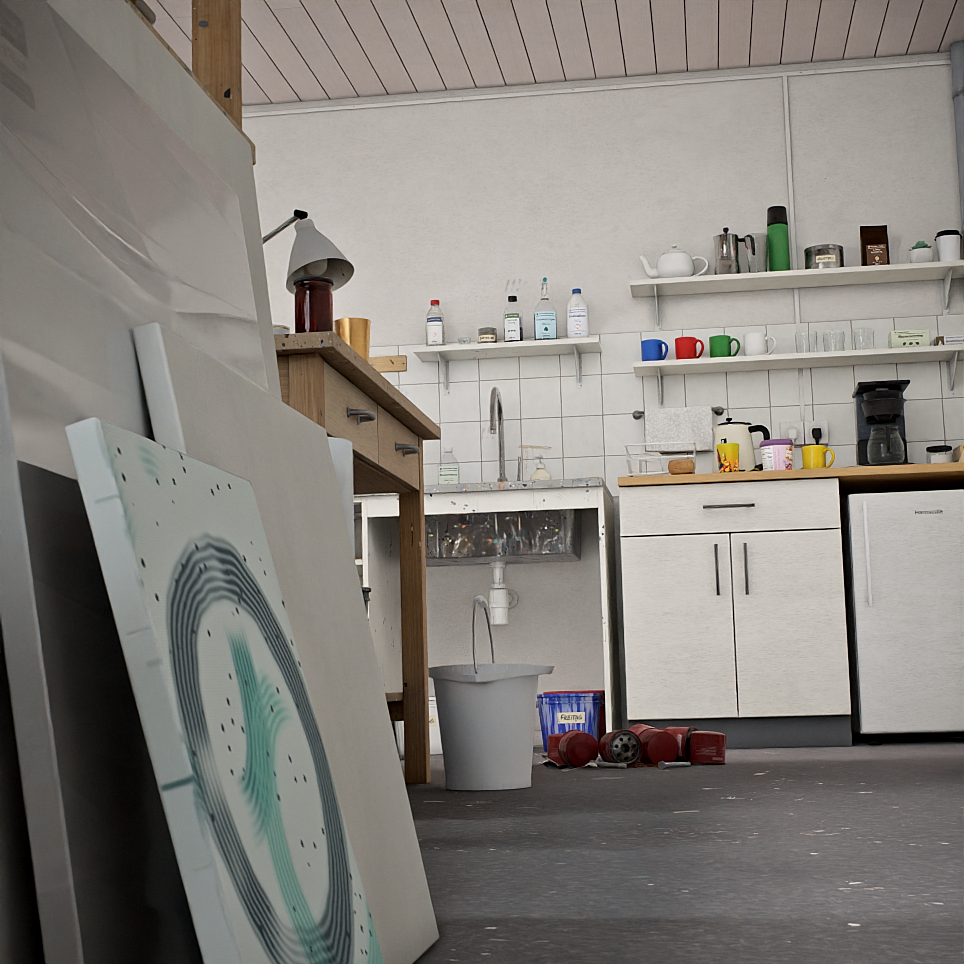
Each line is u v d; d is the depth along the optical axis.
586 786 3.717
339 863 1.097
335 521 1.551
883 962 1.382
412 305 6.249
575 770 4.371
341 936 1.046
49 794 0.861
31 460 0.909
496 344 5.975
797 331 6.025
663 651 5.387
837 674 5.300
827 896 1.796
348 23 5.675
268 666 1.076
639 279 6.139
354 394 3.342
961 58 5.966
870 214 6.047
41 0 1.075
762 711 5.319
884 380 5.962
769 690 5.324
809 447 5.522
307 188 6.365
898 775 3.802
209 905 0.851
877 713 5.278
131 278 1.153
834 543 5.352
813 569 5.351
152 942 0.951
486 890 1.927
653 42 5.925
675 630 5.390
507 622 5.761
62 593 0.916
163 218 1.263
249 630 1.058
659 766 4.314
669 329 6.100
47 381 0.956
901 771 3.947
